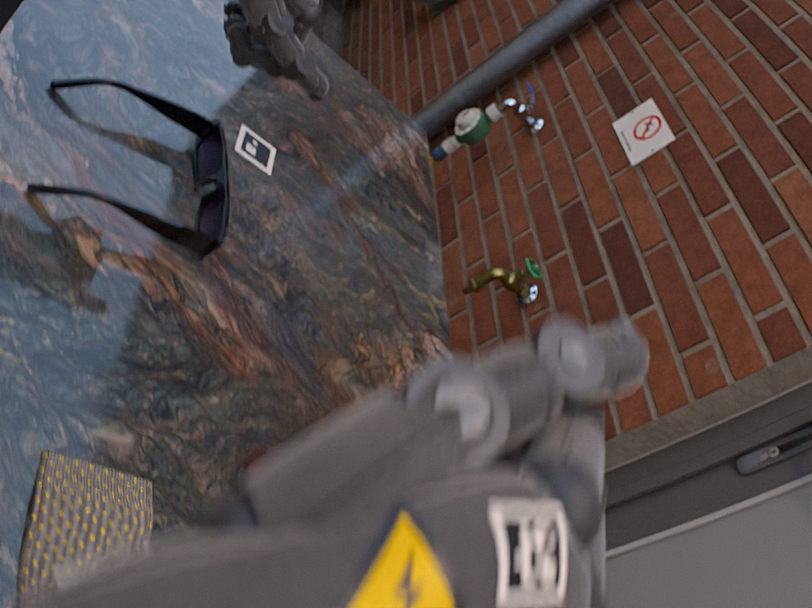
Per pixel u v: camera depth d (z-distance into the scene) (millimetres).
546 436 142
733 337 900
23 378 356
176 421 430
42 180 432
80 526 331
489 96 1715
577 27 1531
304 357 565
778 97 1027
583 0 1469
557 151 1394
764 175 987
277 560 88
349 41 2812
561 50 1575
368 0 2940
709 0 1272
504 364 134
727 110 1101
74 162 464
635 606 947
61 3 528
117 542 344
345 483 100
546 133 1457
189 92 619
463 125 1467
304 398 540
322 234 681
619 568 1000
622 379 149
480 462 118
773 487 872
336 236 700
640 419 950
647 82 1288
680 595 906
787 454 871
